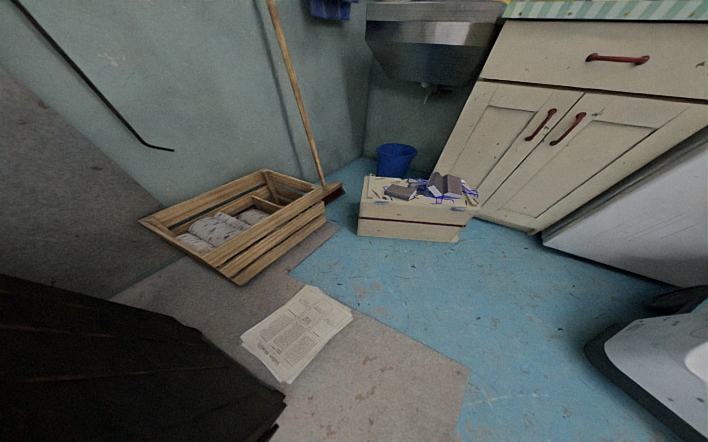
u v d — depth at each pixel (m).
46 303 0.276
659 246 0.712
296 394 0.534
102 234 0.575
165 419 0.202
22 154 0.406
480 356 0.619
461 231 1.028
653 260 0.755
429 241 0.968
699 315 0.494
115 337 0.296
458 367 0.593
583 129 0.636
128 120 0.515
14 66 0.368
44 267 0.518
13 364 0.168
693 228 0.632
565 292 0.793
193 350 0.421
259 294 0.736
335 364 0.587
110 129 0.499
